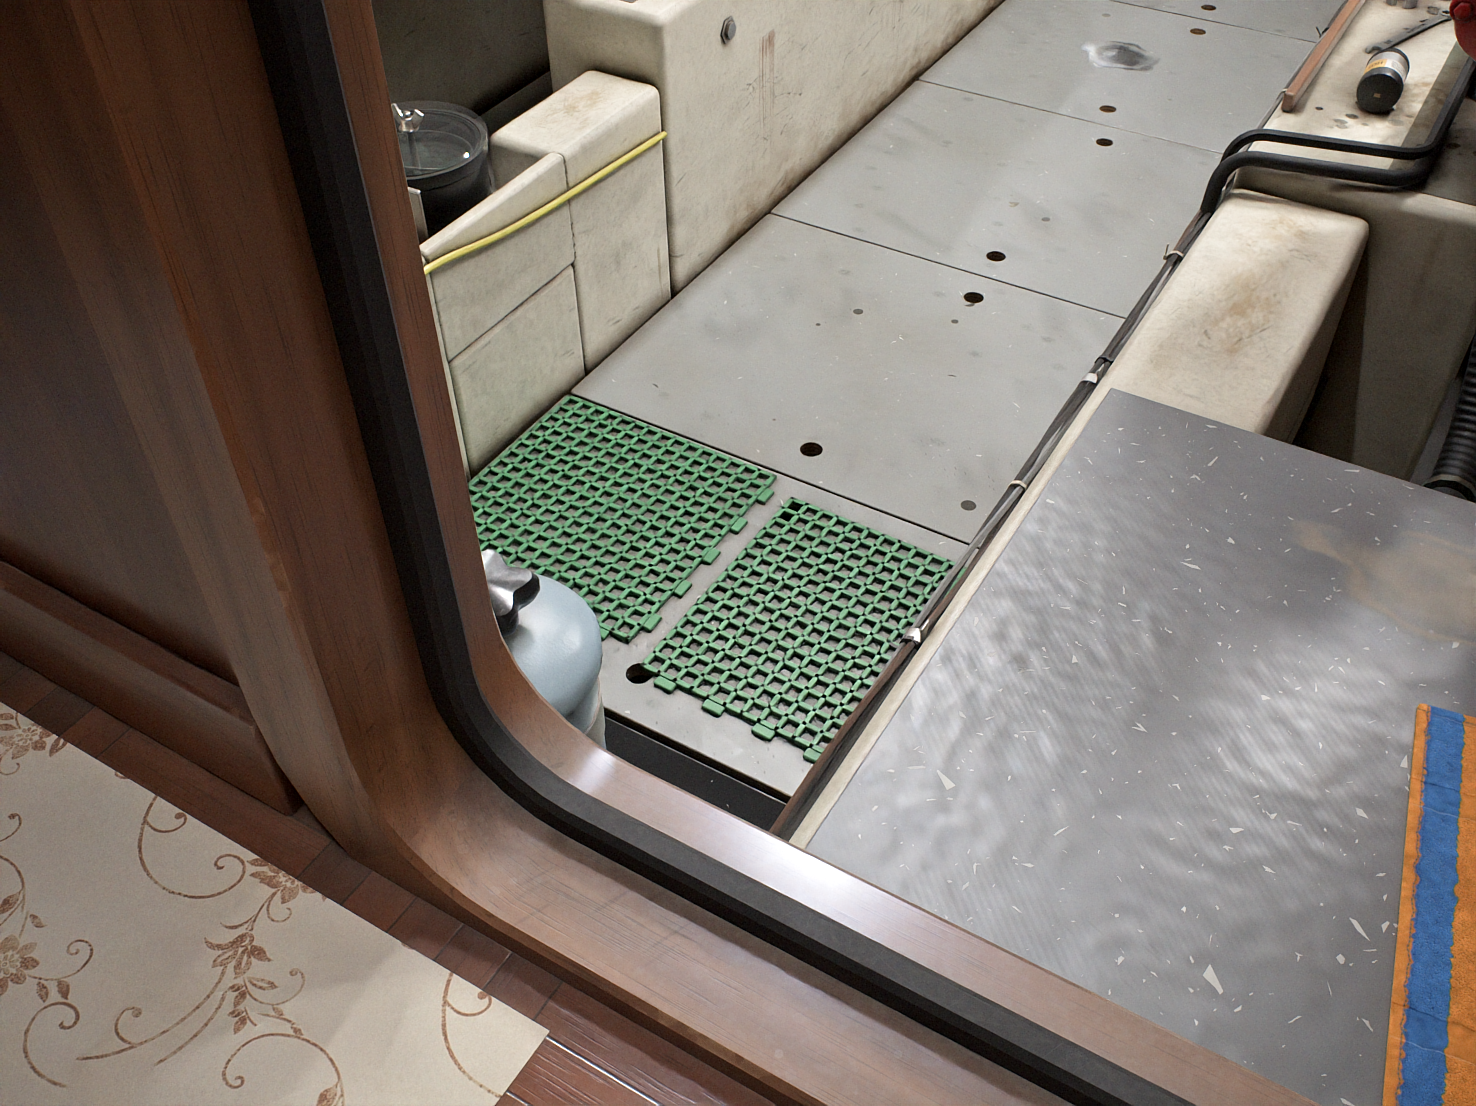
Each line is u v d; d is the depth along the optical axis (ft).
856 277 6.233
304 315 1.337
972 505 5.123
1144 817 2.648
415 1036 1.670
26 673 2.102
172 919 1.790
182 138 1.142
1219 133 7.153
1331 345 4.663
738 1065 1.597
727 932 1.712
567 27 5.549
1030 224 6.538
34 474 1.728
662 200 5.781
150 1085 1.631
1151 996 2.382
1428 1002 2.359
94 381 1.482
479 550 1.754
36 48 1.083
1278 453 3.415
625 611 4.759
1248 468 3.376
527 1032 1.671
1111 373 3.767
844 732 2.937
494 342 5.105
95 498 1.673
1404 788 2.687
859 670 4.550
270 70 1.186
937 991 1.601
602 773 1.887
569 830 1.800
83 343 1.441
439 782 1.788
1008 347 5.832
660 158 5.650
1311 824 2.631
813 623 4.678
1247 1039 2.324
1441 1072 2.271
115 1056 1.657
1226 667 2.917
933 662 2.939
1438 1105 2.231
